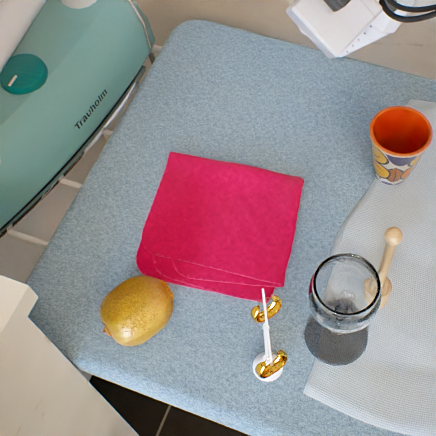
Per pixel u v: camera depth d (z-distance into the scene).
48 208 1.048
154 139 0.613
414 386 0.498
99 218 0.574
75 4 0.611
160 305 0.495
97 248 0.561
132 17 0.634
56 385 0.494
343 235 0.560
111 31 0.614
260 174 0.583
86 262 0.555
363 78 0.641
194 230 0.561
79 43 0.596
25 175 0.577
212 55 0.659
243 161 0.599
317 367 0.507
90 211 0.578
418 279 0.539
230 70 0.650
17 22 0.526
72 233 0.568
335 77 0.642
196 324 0.526
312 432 0.485
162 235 0.561
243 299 0.535
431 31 0.701
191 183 0.583
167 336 0.522
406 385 0.498
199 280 0.542
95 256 0.557
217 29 0.676
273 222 0.563
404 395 0.495
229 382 0.504
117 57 0.624
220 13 0.793
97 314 0.533
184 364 0.511
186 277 0.543
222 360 0.512
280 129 0.614
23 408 0.454
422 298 0.531
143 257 0.554
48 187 0.604
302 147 0.604
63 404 0.517
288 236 0.555
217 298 0.536
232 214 0.568
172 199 0.578
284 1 0.740
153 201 0.578
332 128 0.613
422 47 0.724
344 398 0.495
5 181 0.563
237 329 0.524
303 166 0.594
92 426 0.594
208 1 0.783
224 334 0.522
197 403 0.499
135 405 1.374
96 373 0.519
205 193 0.578
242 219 0.565
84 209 0.579
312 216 0.570
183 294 0.539
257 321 0.456
